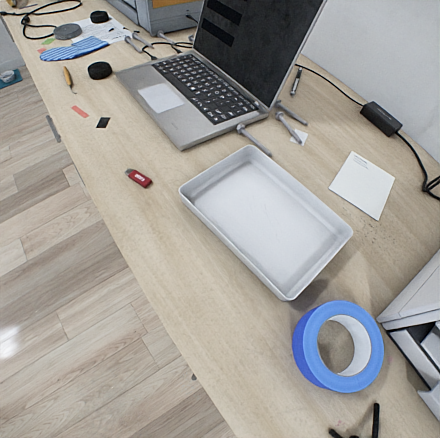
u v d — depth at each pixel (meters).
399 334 0.309
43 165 1.507
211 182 0.415
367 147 0.495
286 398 0.297
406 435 0.285
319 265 0.366
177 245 0.368
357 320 0.305
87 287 1.221
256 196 0.412
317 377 0.274
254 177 0.428
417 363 0.302
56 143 1.591
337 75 0.607
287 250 0.377
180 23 0.624
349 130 0.512
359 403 0.299
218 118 0.461
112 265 1.278
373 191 0.442
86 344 1.114
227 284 0.351
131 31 0.631
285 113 0.513
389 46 0.465
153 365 1.108
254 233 0.384
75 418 0.984
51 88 0.502
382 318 0.327
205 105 0.478
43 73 0.526
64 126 0.452
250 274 0.359
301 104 0.533
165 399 1.054
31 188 1.430
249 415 0.287
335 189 0.434
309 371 0.282
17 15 0.663
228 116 0.469
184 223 0.383
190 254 0.364
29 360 1.057
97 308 1.186
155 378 1.086
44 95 0.491
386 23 0.442
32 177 1.464
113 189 0.399
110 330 1.151
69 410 0.994
